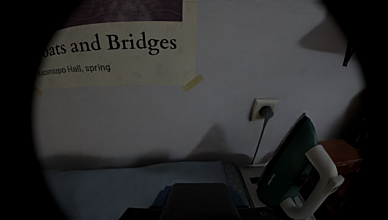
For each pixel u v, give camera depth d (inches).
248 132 21.49
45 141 18.14
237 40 14.81
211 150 22.50
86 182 16.56
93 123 17.72
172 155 22.08
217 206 2.37
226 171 19.29
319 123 22.49
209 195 2.74
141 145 20.41
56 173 16.87
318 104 20.42
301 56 16.37
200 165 19.81
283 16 13.91
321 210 16.26
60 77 14.23
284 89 18.45
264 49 15.56
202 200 2.56
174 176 18.30
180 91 16.98
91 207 14.01
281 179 13.52
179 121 19.09
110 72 14.85
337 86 19.17
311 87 18.76
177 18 13.14
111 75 15.03
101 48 13.51
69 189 15.38
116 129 18.59
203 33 14.12
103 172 18.02
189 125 19.61
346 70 17.95
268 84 17.83
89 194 15.28
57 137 18.08
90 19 11.99
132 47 13.93
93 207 14.05
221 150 22.75
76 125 17.55
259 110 19.00
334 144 20.10
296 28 14.64
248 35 14.65
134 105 17.20
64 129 17.60
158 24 13.20
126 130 18.85
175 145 21.13
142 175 18.16
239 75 16.82
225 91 17.66
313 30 14.85
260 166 20.70
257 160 25.09
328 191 9.63
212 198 2.63
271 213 3.34
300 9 13.59
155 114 18.15
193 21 13.44
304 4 13.31
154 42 13.99
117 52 13.96
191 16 13.19
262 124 21.02
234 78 16.94
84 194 15.18
